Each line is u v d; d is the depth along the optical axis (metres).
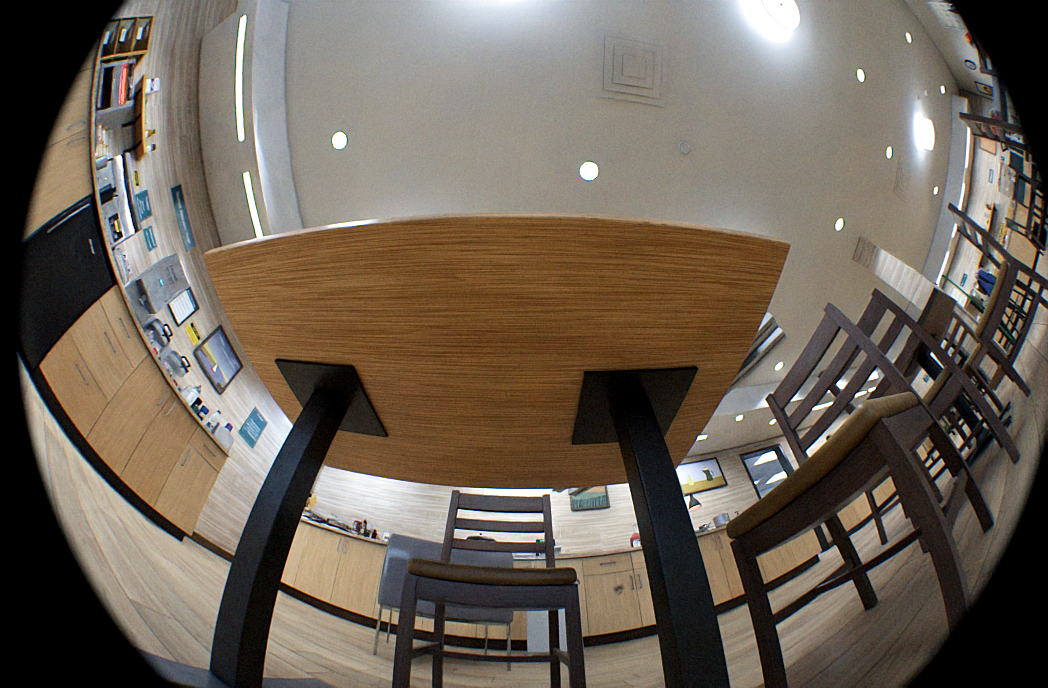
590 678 0.573
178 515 0.626
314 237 0.376
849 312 3.010
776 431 3.782
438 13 1.360
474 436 0.650
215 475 1.114
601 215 0.402
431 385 0.553
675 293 0.453
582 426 0.624
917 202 1.830
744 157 2.007
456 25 1.441
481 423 0.621
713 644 0.183
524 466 0.733
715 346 0.521
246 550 0.224
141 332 0.651
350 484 3.225
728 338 0.512
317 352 0.504
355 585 1.603
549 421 0.621
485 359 0.518
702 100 1.767
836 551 1.387
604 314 0.472
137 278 0.709
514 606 0.477
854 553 0.301
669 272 0.432
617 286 0.445
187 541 0.681
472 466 0.733
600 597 1.750
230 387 1.914
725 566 1.799
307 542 1.806
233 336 2.015
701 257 0.418
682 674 0.156
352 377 0.531
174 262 0.989
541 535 2.951
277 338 0.482
